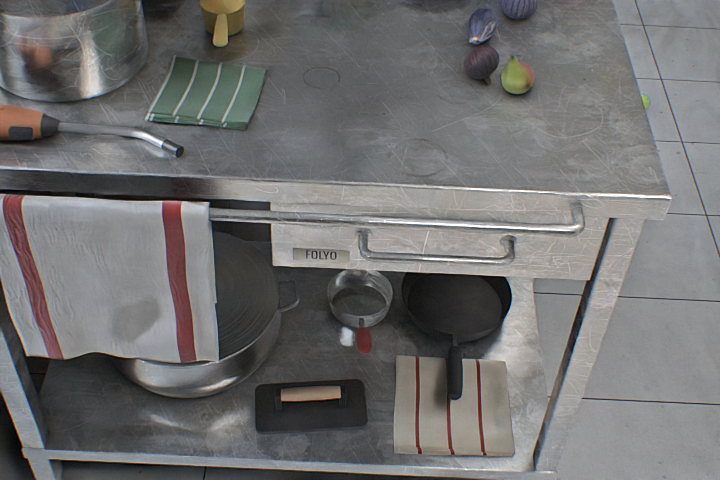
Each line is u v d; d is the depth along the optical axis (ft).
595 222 4.167
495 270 4.406
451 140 4.145
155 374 5.637
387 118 4.238
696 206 8.208
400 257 4.144
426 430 5.776
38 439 5.536
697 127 8.993
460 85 4.434
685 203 8.230
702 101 9.288
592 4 4.984
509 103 4.350
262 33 4.678
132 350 4.465
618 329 7.198
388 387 6.016
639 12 10.410
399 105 4.308
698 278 7.604
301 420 5.771
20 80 4.152
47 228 3.892
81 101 4.242
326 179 3.935
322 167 3.987
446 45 4.664
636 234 4.198
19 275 4.102
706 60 9.793
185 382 5.657
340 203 4.004
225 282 5.945
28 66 4.081
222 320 5.737
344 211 4.163
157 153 4.011
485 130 4.203
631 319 7.273
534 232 3.854
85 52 4.078
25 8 3.922
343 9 4.860
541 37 4.745
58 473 5.900
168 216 3.835
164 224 3.862
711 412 6.691
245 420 5.802
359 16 4.819
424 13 4.862
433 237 4.262
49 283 4.138
